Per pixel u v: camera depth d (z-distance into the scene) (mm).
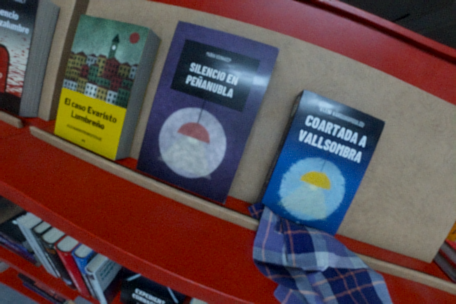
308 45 239
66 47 290
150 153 250
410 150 239
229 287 160
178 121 239
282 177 235
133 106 259
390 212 254
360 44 281
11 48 259
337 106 216
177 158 246
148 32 228
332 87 243
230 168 239
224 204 261
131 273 337
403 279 214
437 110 227
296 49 242
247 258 193
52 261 317
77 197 193
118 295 382
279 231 215
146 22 261
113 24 232
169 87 235
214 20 250
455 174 234
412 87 228
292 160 231
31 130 252
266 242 214
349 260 194
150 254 166
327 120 220
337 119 218
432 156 236
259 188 273
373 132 215
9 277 554
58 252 267
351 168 224
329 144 223
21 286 545
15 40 256
